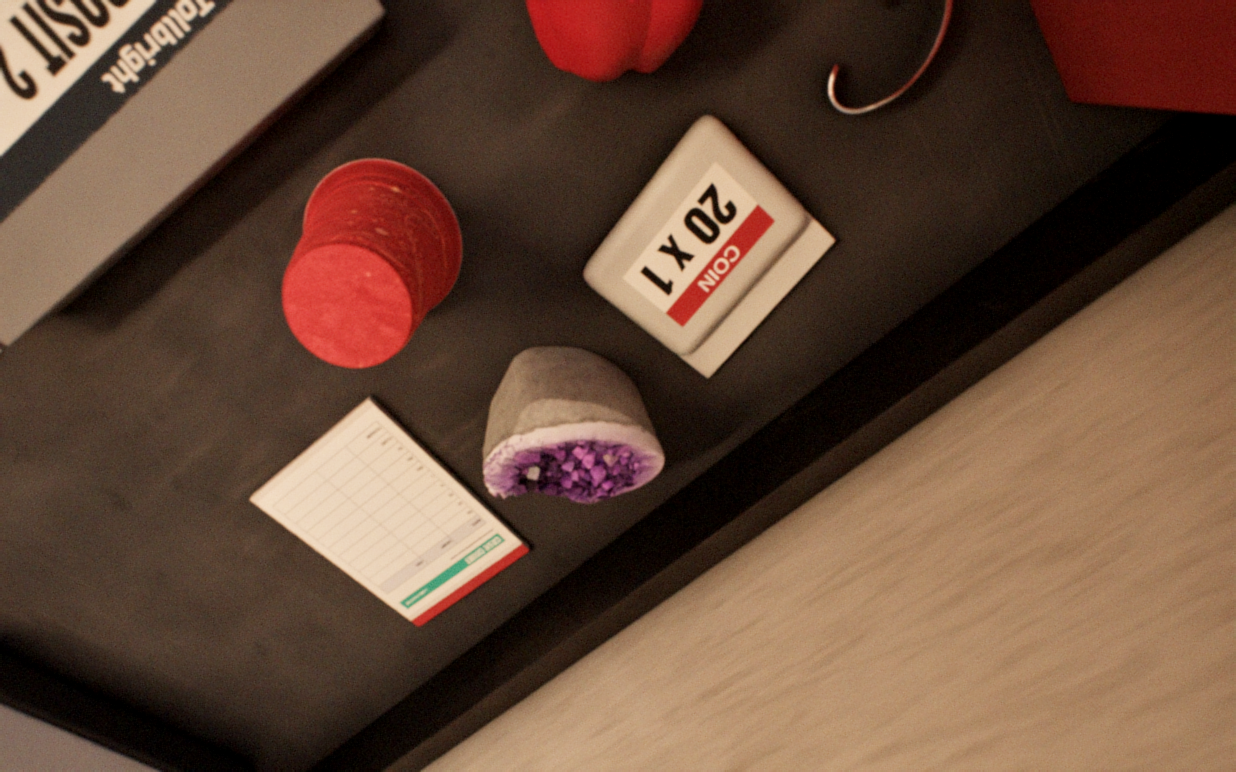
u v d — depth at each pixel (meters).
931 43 0.308
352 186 0.308
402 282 0.255
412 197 0.314
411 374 0.391
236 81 0.276
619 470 0.380
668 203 0.336
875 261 0.381
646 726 0.378
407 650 0.511
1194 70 0.270
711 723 0.349
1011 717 0.256
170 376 0.377
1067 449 0.307
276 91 0.279
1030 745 0.247
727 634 0.378
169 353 0.370
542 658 0.445
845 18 0.316
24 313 0.317
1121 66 0.300
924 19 0.319
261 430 0.401
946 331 0.372
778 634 0.354
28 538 0.425
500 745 0.456
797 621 0.351
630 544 0.453
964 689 0.274
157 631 0.477
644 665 0.408
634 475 0.382
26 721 0.447
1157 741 0.223
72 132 0.279
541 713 0.447
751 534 0.405
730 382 0.414
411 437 0.409
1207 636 0.231
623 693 0.406
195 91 0.276
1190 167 0.326
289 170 0.328
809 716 0.314
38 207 0.293
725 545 0.407
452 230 0.342
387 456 0.411
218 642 0.488
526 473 0.366
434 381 0.395
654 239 0.345
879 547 0.344
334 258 0.248
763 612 0.370
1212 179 0.315
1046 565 0.282
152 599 0.461
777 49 0.320
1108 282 0.338
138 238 0.318
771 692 0.336
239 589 0.464
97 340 0.363
